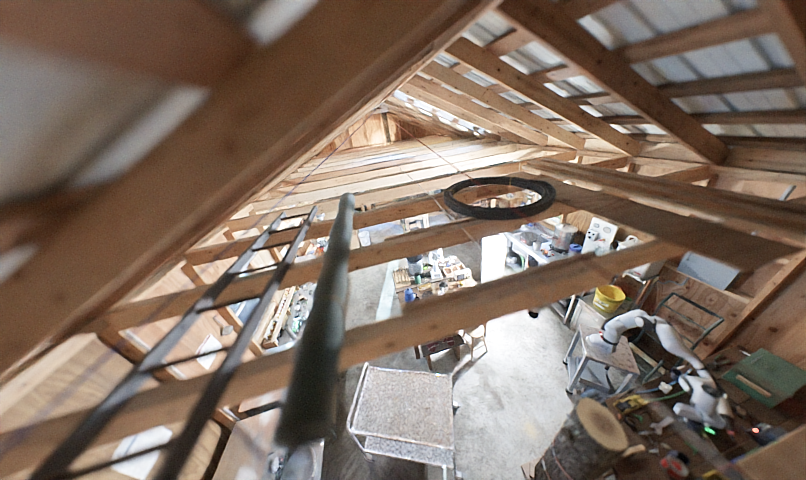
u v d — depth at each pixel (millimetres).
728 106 1312
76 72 250
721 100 1279
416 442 1687
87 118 311
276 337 2431
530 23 991
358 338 805
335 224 1426
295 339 2526
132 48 227
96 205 418
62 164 352
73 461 580
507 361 2787
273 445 490
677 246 1001
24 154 292
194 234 1060
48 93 249
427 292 3087
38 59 216
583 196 1592
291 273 1289
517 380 2583
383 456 2157
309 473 1702
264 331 2598
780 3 574
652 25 973
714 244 970
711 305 2060
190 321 969
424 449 1999
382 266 4978
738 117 1310
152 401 703
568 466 1381
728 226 1121
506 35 1329
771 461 828
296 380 565
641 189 1471
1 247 356
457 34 1153
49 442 657
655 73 1243
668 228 1118
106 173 454
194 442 572
